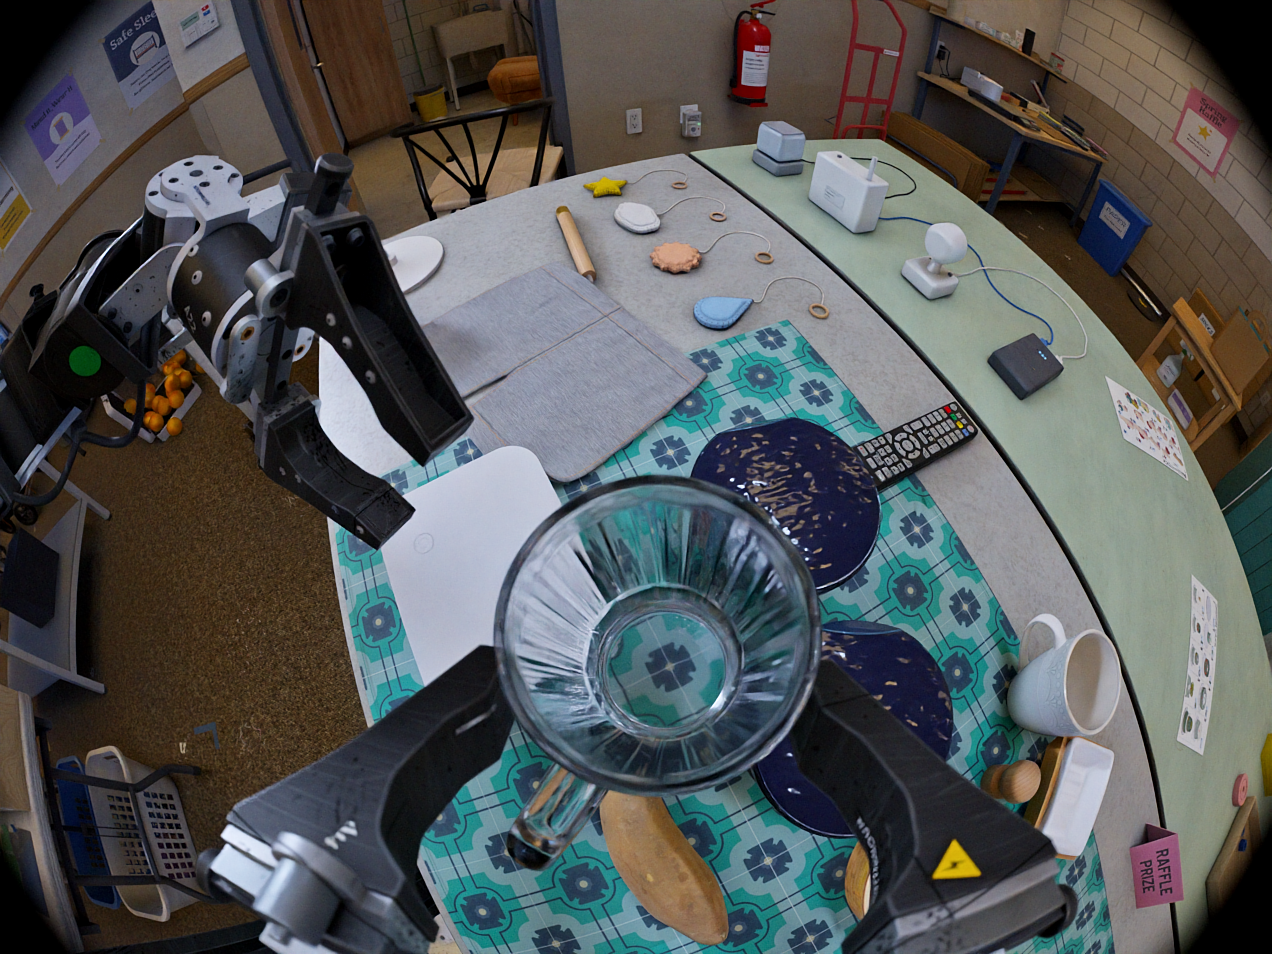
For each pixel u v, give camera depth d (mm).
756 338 556
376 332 147
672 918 246
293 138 1060
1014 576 397
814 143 876
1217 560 349
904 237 680
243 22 571
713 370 533
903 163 854
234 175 147
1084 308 618
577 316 579
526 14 2689
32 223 679
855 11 1100
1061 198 2076
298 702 1032
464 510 382
